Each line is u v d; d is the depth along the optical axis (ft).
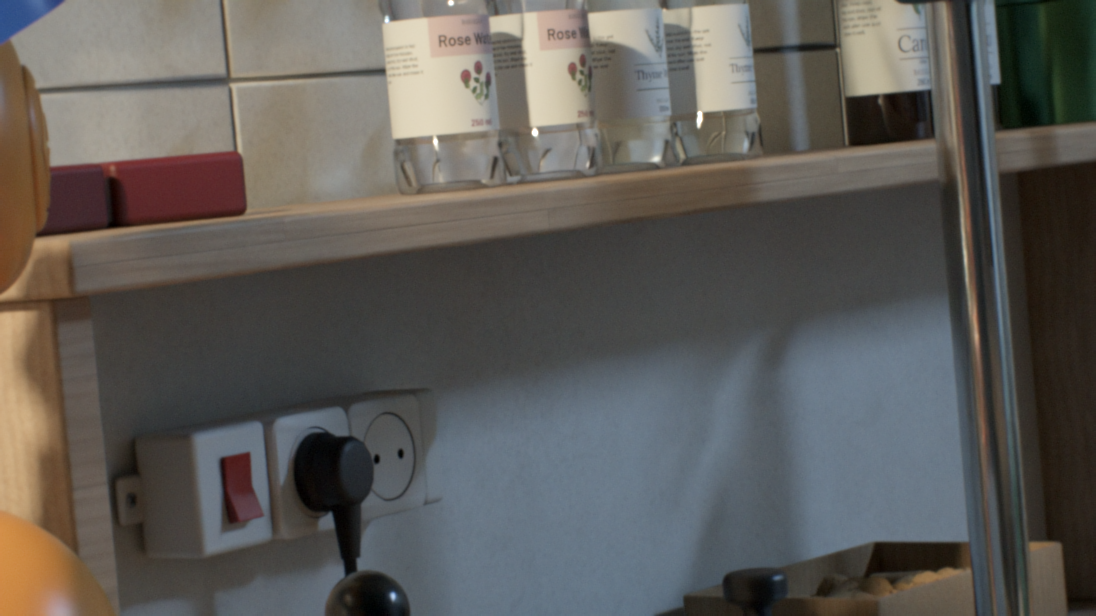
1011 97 6.961
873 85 6.378
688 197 5.209
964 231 5.293
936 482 6.906
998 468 5.308
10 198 2.547
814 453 6.487
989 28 6.585
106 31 5.020
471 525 5.522
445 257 5.496
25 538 2.073
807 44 6.806
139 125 5.073
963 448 5.342
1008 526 5.314
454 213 4.684
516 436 5.643
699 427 6.136
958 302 5.312
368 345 5.311
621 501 5.906
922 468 6.858
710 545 6.150
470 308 5.549
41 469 4.120
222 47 5.247
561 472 5.752
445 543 5.459
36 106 2.595
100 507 4.139
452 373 5.497
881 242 6.755
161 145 5.113
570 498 5.771
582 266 5.836
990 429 5.304
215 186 4.547
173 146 5.137
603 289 5.889
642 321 5.991
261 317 5.089
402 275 5.395
